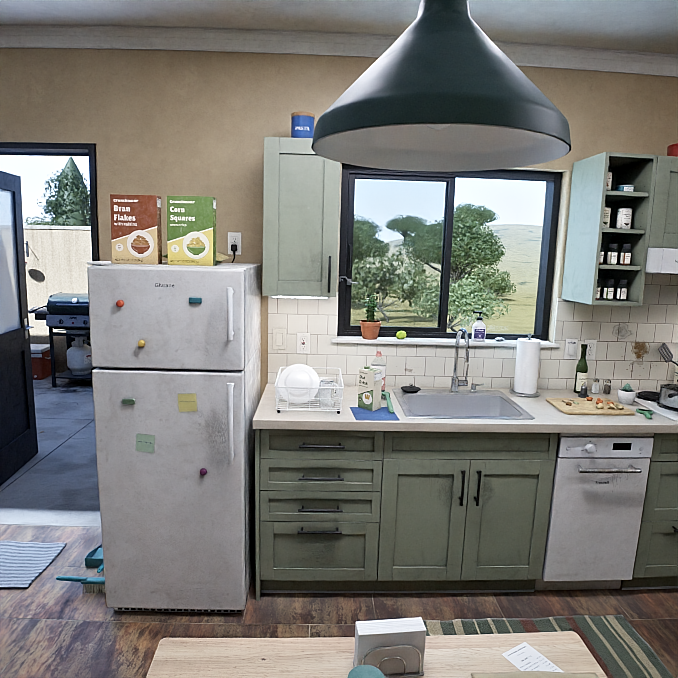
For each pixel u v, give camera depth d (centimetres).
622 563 249.3
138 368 219.5
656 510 246.6
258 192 272.4
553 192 285.1
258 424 228.0
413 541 245.3
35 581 253.0
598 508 243.9
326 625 231.7
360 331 294.2
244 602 233.6
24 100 260.5
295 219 243.6
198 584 230.4
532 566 249.0
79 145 265.2
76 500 336.7
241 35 255.0
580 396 278.1
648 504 245.9
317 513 240.7
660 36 241.1
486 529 245.7
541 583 258.8
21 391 383.7
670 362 294.9
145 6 229.6
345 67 263.8
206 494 223.5
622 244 269.9
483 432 236.8
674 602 250.2
